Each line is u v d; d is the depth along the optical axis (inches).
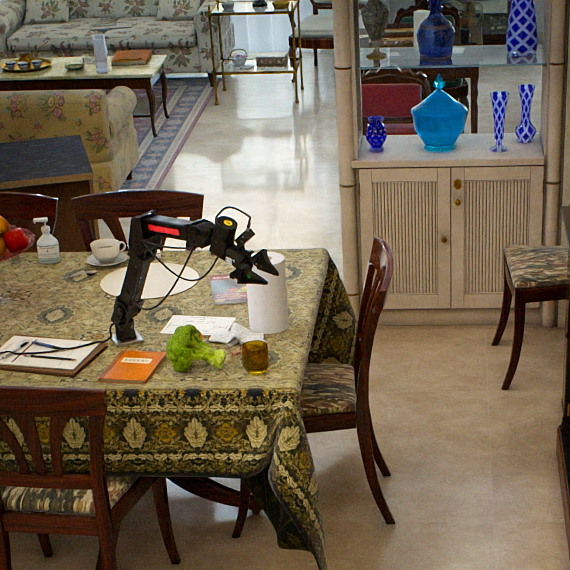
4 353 176.77
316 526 171.28
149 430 168.88
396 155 243.84
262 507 186.02
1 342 181.49
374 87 296.23
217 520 200.06
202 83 415.12
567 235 185.29
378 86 296.09
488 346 247.78
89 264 204.64
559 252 232.74
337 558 190.31
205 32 402.20
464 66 310.42
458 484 206.32
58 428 160.09
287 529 178.57
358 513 200.27
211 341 178.68
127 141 324.63
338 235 299.50
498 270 250.10
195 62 407.08
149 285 196.25
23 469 165.51
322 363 213.62
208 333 181.30
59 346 178.00
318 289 193.21
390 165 241.79
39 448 162.87
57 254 204.96
